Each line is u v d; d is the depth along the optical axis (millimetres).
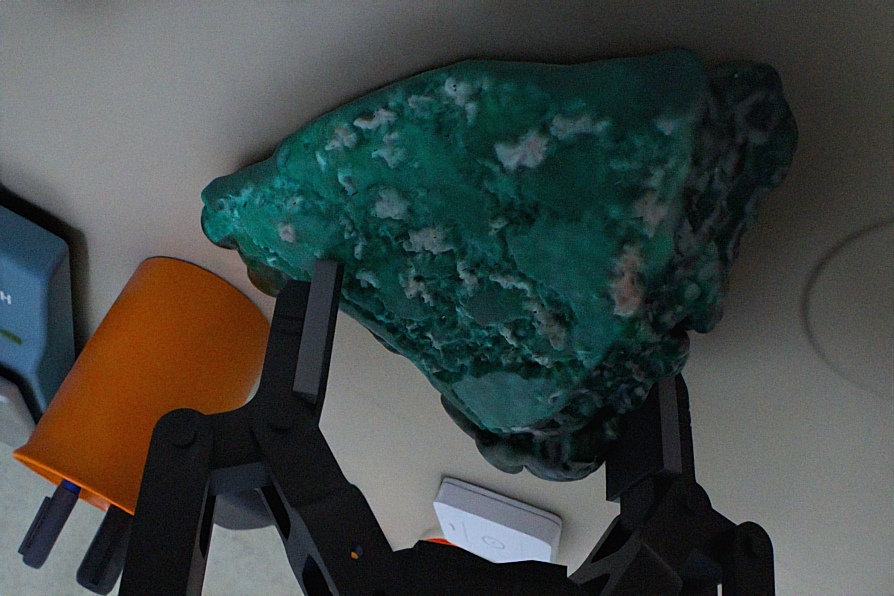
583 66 68
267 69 114
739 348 125
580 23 76
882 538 152
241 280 213
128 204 192
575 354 111
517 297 110
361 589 104
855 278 89
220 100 129
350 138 101
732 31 64
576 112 74
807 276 96
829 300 97
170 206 184
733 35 64
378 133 96
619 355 106
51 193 203
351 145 102
